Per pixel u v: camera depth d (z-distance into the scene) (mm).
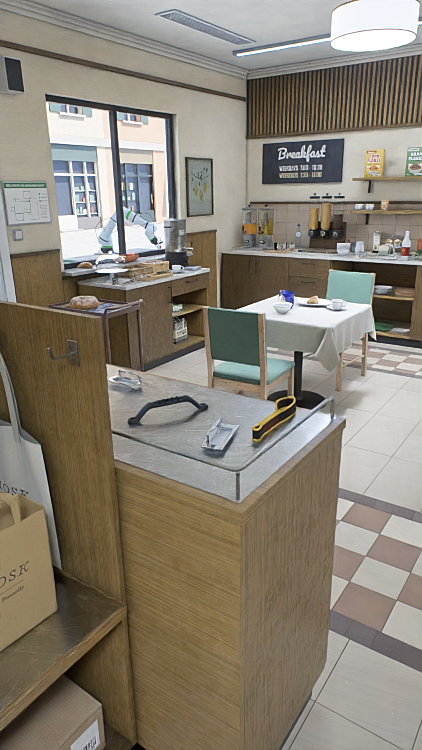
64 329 1217
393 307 6275
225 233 6717
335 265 5977
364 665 1944
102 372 1195
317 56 5793
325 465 1479
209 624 1259
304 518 1417
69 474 1367
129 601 1418
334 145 6132
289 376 3776
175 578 1282
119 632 1442
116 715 1575
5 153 4096
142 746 1587
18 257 4318
